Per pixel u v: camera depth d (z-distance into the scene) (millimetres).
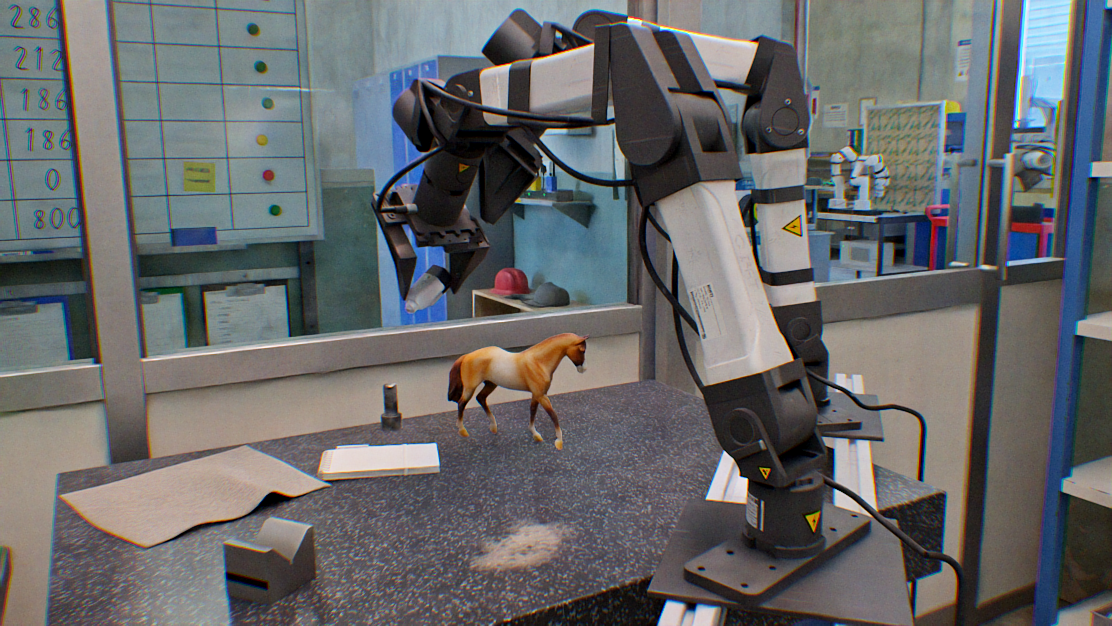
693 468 1074
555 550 854
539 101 833
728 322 721
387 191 927
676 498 981
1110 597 2129
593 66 751
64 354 2160
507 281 4888
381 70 7239
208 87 2219
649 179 745
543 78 826
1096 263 2229
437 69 4903
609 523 916
